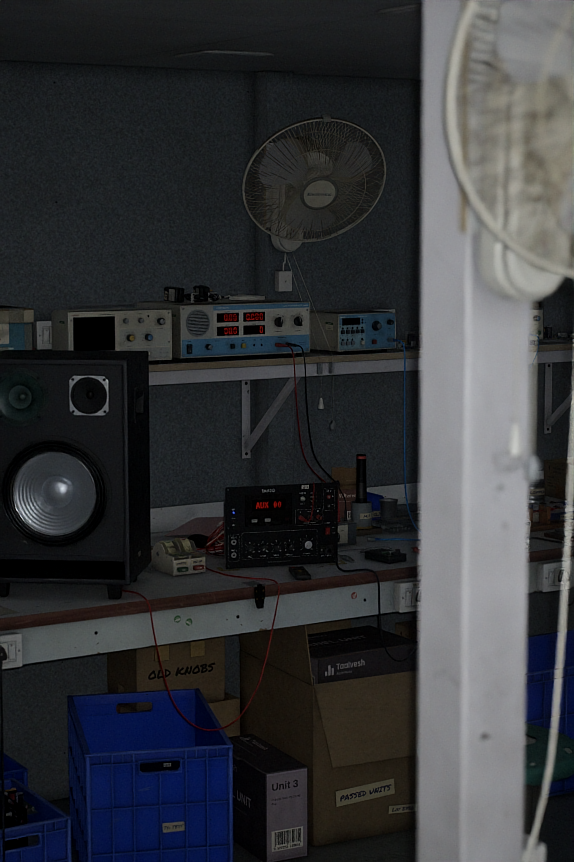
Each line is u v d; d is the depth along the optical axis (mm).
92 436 4647
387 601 5114
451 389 2135
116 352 4840
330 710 5119
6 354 4778
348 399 6035
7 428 4669
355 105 5927
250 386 5830
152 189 5571
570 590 6639
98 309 5227
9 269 5352
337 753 5077
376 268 6039
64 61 5308
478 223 2070
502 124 2027
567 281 6477
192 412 5728
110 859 4757
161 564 5059
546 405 6480
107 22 4245
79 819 5019
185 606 4755
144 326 5189
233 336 5346
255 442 5800
